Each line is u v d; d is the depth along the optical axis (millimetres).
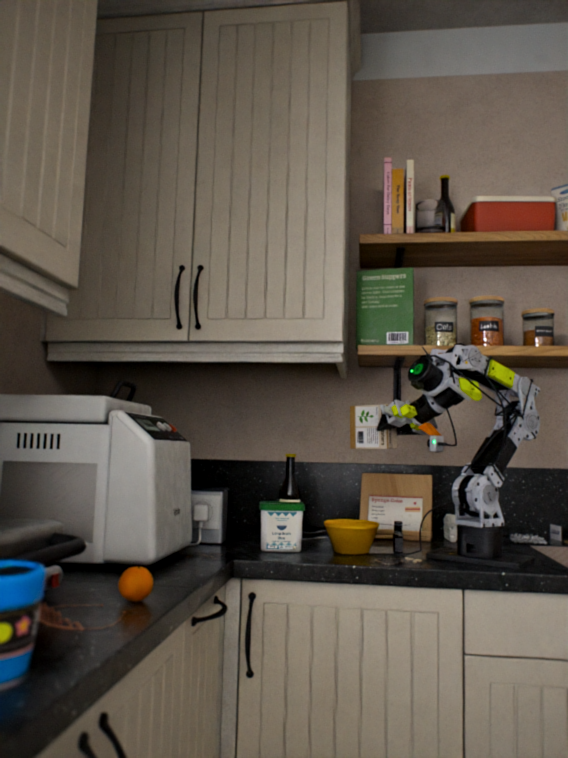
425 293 1937
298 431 1939
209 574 1144
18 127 917
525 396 1446
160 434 1266
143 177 1698
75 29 1090
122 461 1177
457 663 1243
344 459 1911
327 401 1938
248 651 1262
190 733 1063
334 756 1254
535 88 1966
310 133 1650
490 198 1723
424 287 1940
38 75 970
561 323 1874
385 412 1362
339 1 1687
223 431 1970
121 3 1752
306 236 1622
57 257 1039
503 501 1823
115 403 1242
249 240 1641
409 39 2040
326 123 1649
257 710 1283
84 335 1668
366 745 1248
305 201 1633
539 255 1800
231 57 1706
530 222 1716
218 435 1971
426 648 1254
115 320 1661
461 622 1252
